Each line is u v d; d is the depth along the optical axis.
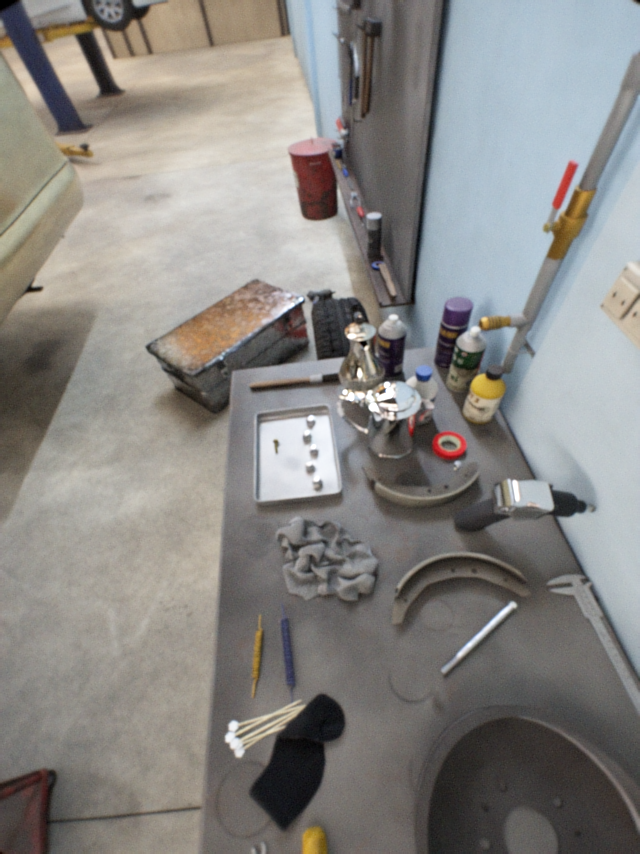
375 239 1.722
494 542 0.721
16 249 1.563
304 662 0.628
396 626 0.649
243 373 1.067
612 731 0.545
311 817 0.519
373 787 0.531
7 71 1.720
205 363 1.863
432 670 0.606
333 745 0.561
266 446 0.901
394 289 1.568
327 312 1.473
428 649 0.624
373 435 0.812
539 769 0.524
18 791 1.067
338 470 0.815
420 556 0.717
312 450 0.858
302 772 0.543
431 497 0.738
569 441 0.672
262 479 0.847
